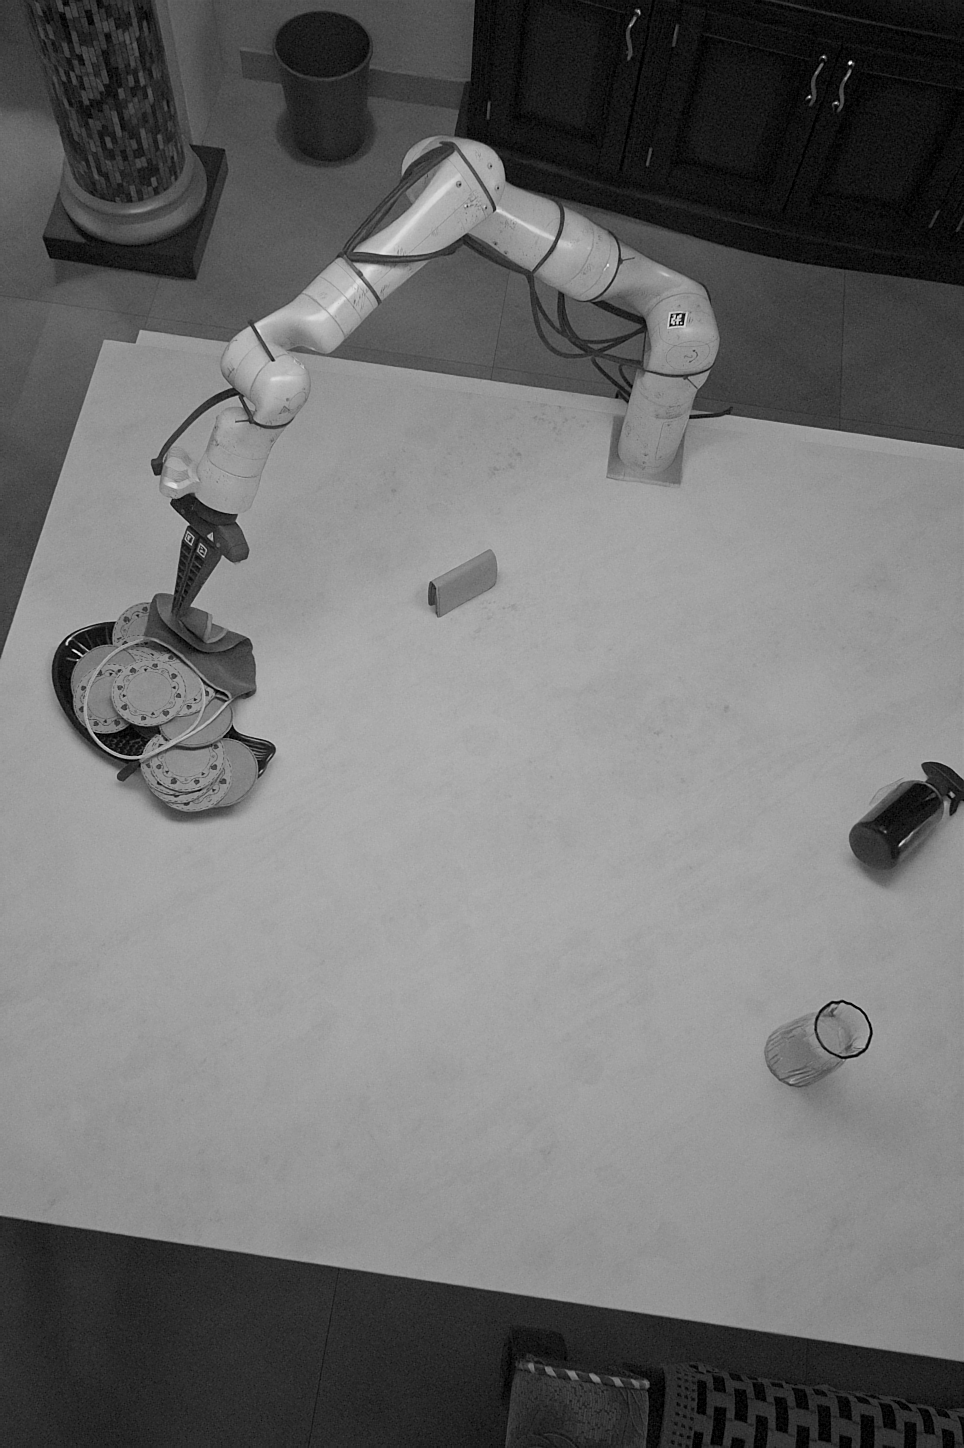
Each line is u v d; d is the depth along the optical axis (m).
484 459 2.022
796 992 1.711
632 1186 1.603
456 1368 2.156
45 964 1.676
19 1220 2.212
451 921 1.726
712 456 2.047
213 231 3.104
